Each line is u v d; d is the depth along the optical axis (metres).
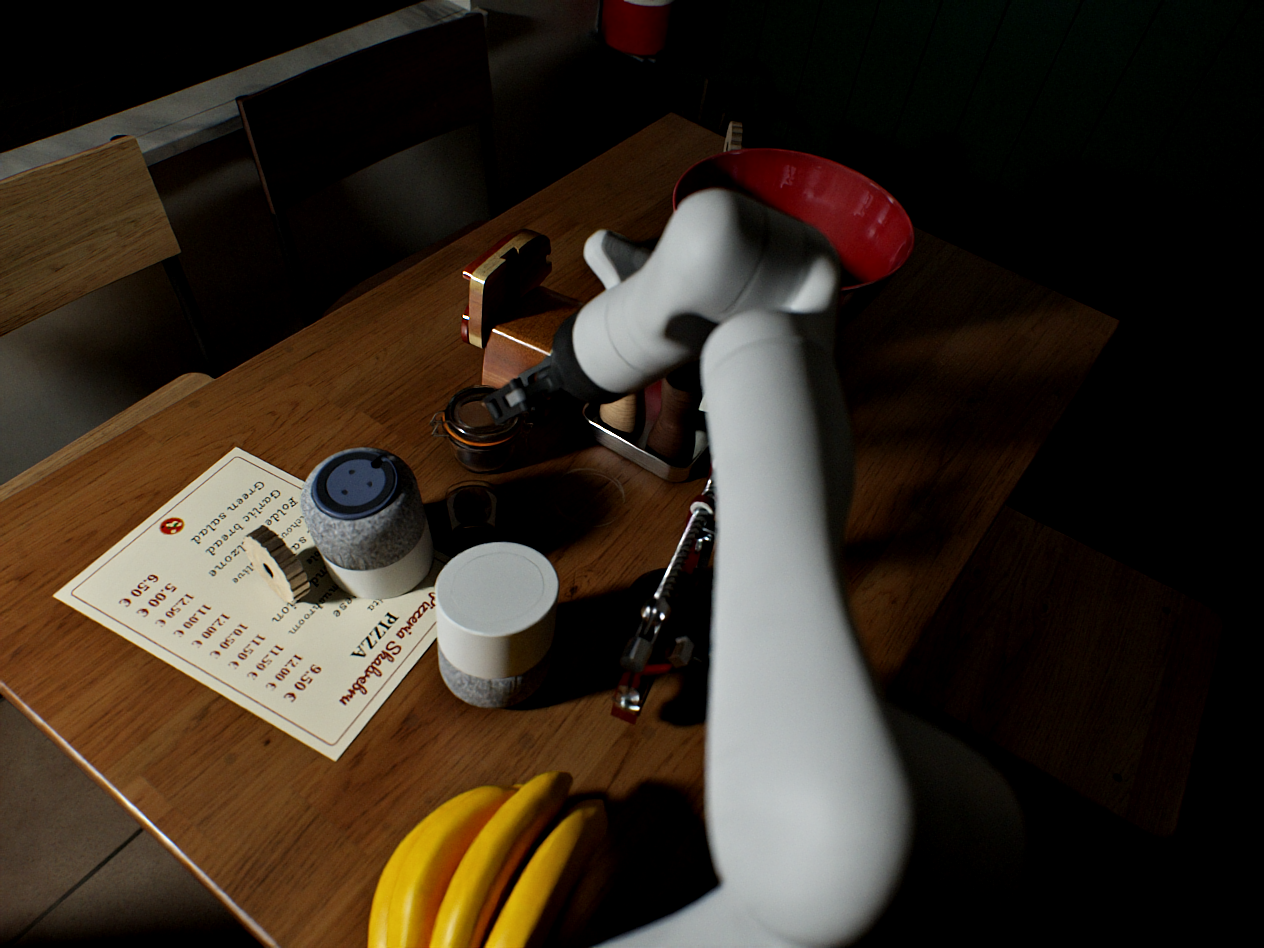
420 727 0.790
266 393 1.019
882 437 1.092
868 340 1.209
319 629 0.838
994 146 1.921
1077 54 1.747
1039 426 1.138
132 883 1.378
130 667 0.796
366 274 1.791
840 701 0.334
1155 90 1.709
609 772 0.784
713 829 0.351
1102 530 2.074
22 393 1.337
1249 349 1.862
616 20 1.897
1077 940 1.490
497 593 0.734
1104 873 1.566
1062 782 1.159
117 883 1.376
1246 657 1.894
